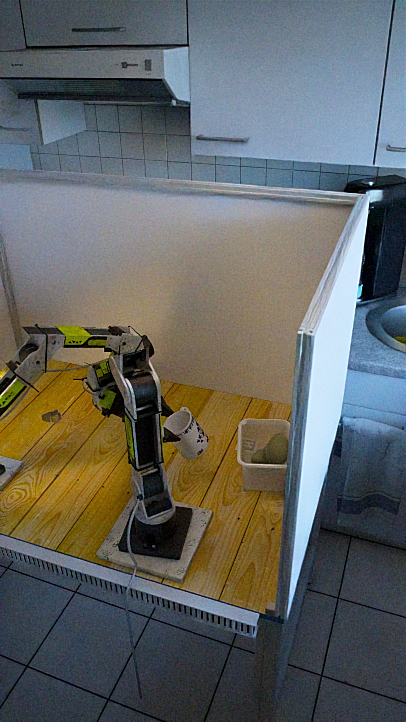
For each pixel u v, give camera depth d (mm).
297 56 1643
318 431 1081
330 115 1694
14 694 1753
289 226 1464
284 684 1767
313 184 2138
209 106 1807
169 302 1712
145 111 2225
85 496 1439
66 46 1936
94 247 1703
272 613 1142
